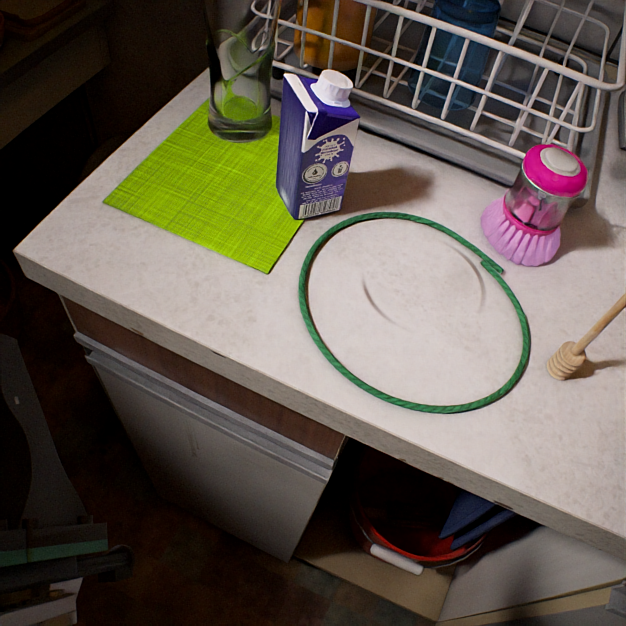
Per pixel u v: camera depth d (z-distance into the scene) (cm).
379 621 106.7
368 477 110.2
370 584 100.0
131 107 111.0
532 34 67.2
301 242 44.2
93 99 114.0
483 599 80.5
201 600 105.7
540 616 61.2
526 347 40.0
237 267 42.1
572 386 39.2
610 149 56.5
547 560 65.6
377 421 36.2
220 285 41.1
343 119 37.8
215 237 43.3
